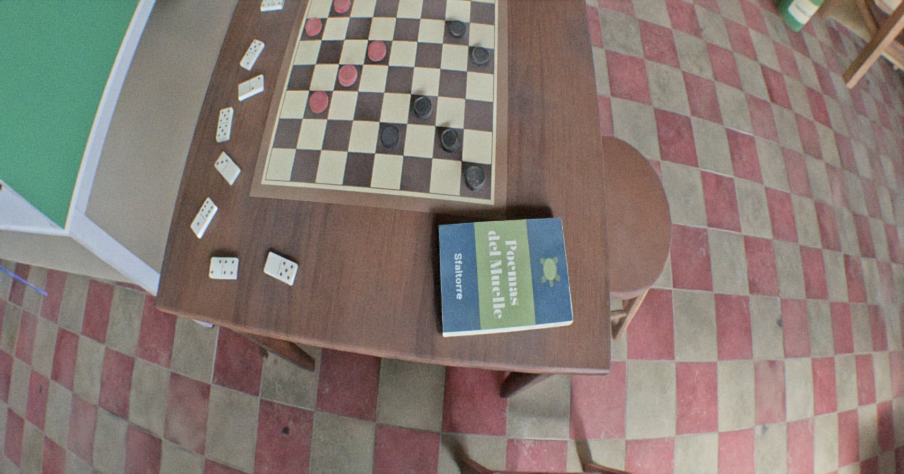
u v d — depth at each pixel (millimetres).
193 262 573
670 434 1175
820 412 1149
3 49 376
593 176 610
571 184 606
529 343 542
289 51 681
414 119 636
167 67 1317
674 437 1172
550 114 640
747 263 1336
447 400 1225
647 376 1233
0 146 398
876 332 1224
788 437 1135
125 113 1266
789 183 1440
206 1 1408
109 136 1240
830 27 1807
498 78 658
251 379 1234
